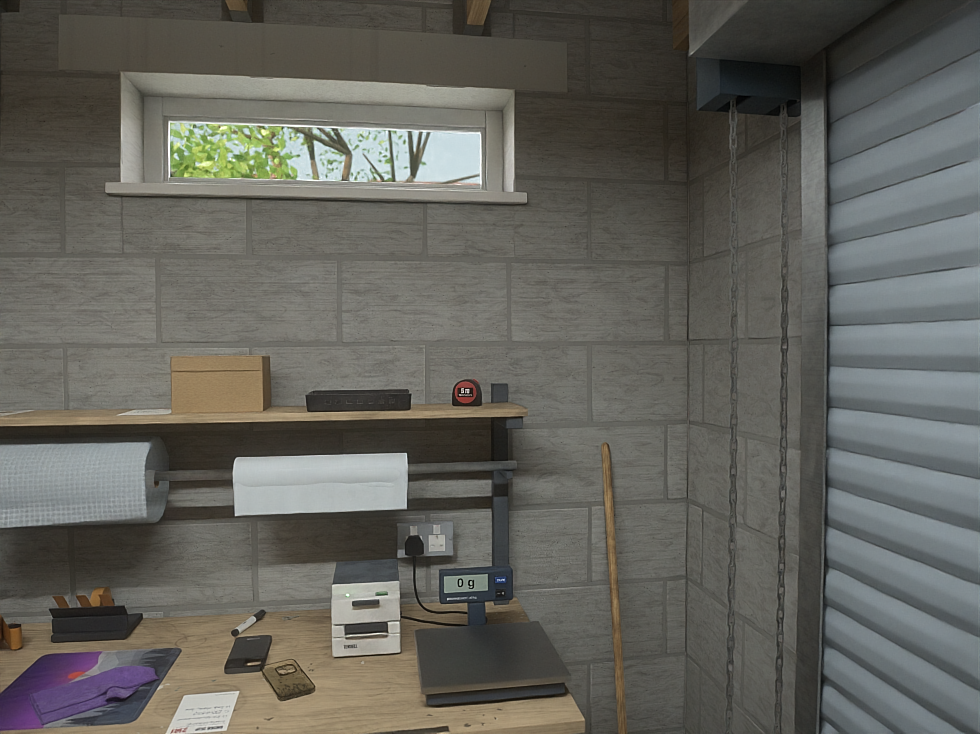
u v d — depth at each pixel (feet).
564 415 6.236
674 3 6.231
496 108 6.546
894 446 3.586
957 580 3.217
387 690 4.478
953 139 3.168
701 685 6.178
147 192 5.520
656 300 6.346
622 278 6.286
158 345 5.653
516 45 6.057
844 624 4.012
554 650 4.702
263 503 5.202
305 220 5.815
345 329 5.893
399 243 5.950
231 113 6.211
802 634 4.296
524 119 6.095
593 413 6.276
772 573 5.044
